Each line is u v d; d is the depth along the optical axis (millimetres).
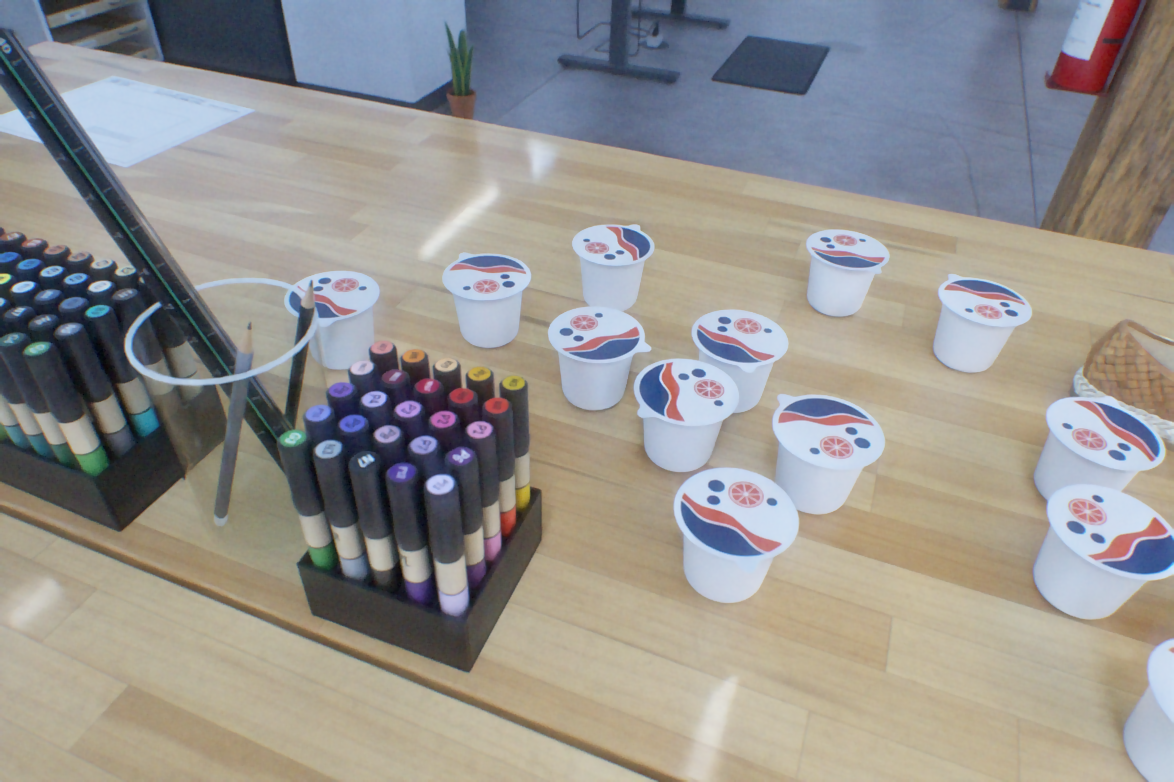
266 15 3519
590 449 611
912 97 4065
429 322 732
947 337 687
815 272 742
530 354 700
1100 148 2037
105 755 420
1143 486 599
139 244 455
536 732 439
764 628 493
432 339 712
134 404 523
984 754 436
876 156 3472
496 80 4053
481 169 986
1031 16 5383
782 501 492
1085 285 821
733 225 896
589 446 613
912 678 470
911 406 663
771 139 3578
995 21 5251
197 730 432
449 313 745
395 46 3380
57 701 442
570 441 617
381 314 740
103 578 506
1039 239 895
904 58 4563
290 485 418
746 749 434
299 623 486
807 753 433
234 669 460
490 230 869
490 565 465
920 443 628
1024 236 899
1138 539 477
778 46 4629
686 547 495
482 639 470
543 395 658
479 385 445
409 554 417
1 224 846
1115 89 1995
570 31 4748
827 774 425
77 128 435
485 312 670
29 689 447
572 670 467
